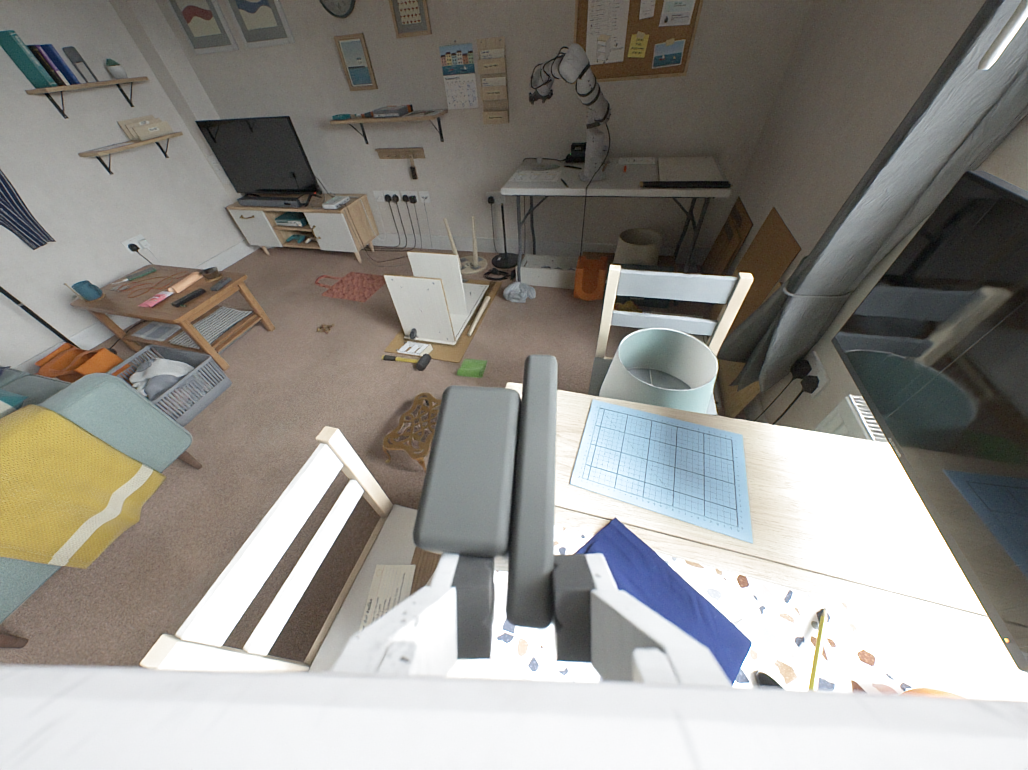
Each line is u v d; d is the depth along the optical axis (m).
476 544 0.091
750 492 0.614
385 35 2.165
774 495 0.607
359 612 0.790
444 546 0.092
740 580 0.520
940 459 0.465
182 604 1.239
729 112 1.958
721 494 0.613
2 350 2.100
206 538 1.402
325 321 2.450
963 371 0.453
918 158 0.738
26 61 1.960
